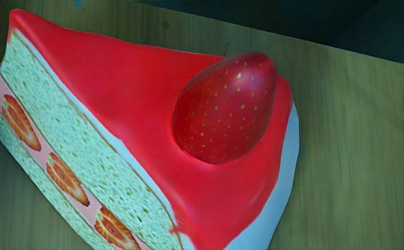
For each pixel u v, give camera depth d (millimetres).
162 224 230
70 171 247
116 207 241
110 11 312
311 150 325
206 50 323
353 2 616
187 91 213
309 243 308
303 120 329
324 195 319
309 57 343
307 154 323
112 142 222
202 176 221
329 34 657
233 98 203
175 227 225
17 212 267
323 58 346
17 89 245
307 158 323
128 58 231
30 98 241
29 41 223
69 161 243
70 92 222
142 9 318
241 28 334
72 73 222
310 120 330
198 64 236
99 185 239
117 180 231
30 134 254
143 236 242
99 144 226
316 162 324
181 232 224
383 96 352
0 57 286
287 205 311
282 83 247
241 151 217
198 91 209
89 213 255
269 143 239
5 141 269
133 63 231
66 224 273
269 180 237
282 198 267
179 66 234
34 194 272
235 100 203
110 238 255
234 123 208
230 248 233
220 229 225
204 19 328
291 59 338
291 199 312
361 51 625
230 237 229
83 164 238
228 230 227
